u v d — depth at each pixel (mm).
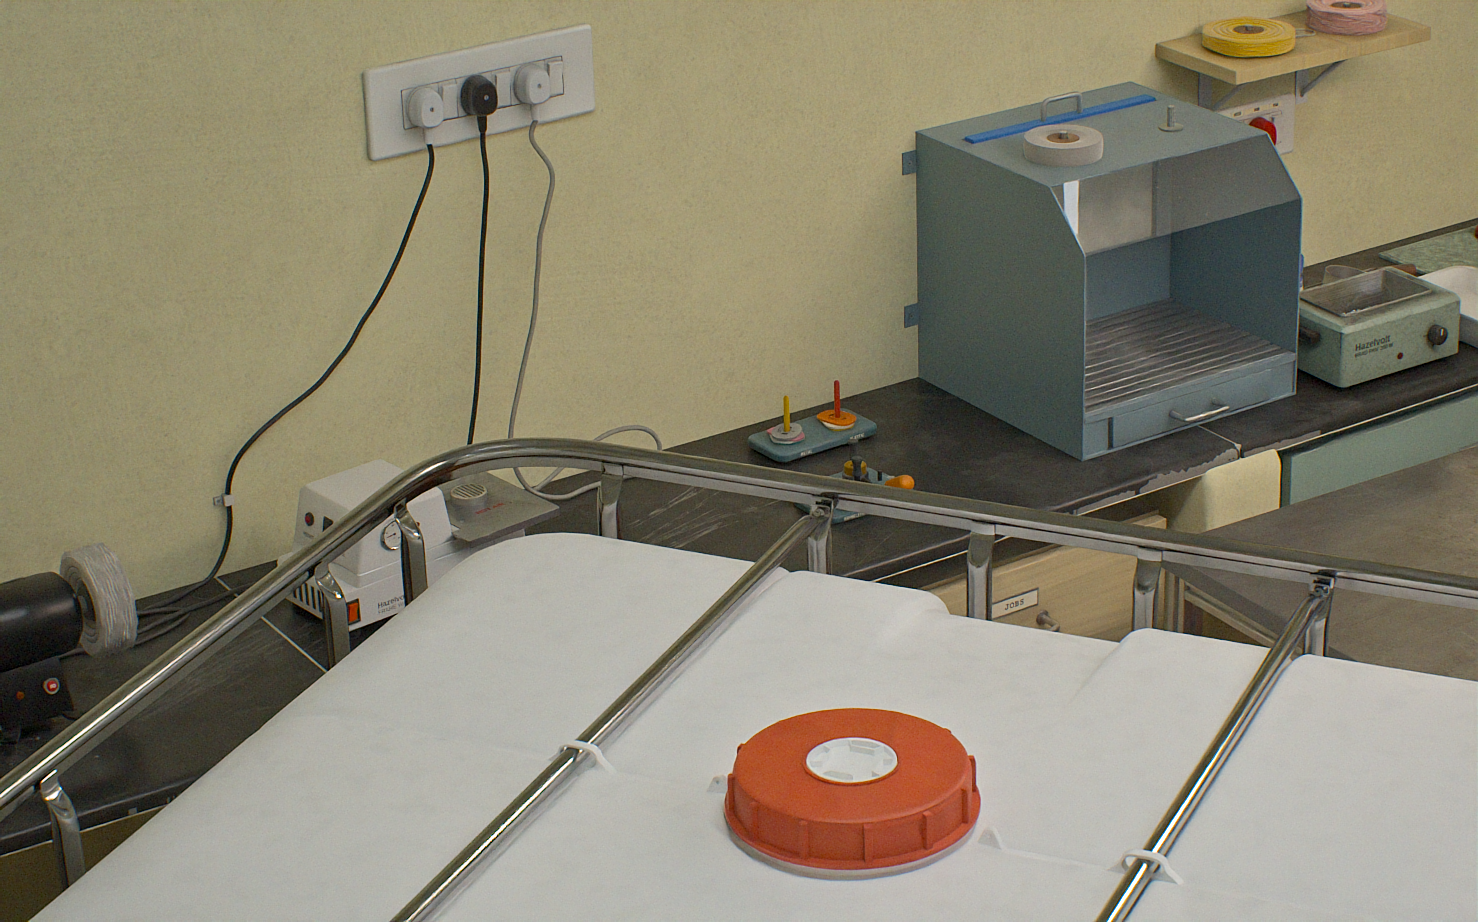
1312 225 4523
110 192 3481
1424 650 3563
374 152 3639
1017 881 2378
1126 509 4004
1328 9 4265
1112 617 3989
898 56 4019
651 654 2741
